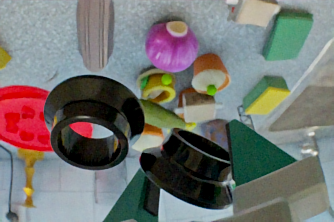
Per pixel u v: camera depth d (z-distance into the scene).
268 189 0.061
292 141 0.827
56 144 0.090
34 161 0.655
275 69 0.447
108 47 0.335
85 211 0.659
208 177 0.085
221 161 0.086
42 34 0.314
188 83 0.461
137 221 0.089
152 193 0.101
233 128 0.093
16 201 0.636
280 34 0.336
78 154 0.101
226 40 0.371
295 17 0.313
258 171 0.070
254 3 0.274
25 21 0.287
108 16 0.298
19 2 0.258
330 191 0.762
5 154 0.663
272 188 0.061
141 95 0.418
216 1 0.304
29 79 0.392
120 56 0.379
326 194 0.054
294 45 0.359
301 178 0.057
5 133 0.542
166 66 0.322
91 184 0.701
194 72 0.398
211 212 0.700
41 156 0.662
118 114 0.090
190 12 0.318
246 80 0.471
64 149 0.096
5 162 0.689
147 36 0.324
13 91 0.408
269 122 0.653
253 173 0.071
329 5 0.304
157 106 0.425
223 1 0.304
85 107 0.085
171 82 0.415
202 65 0.382
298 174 0.058
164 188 0.083
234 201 0.067
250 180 0.070
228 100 0.530
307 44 0.387
